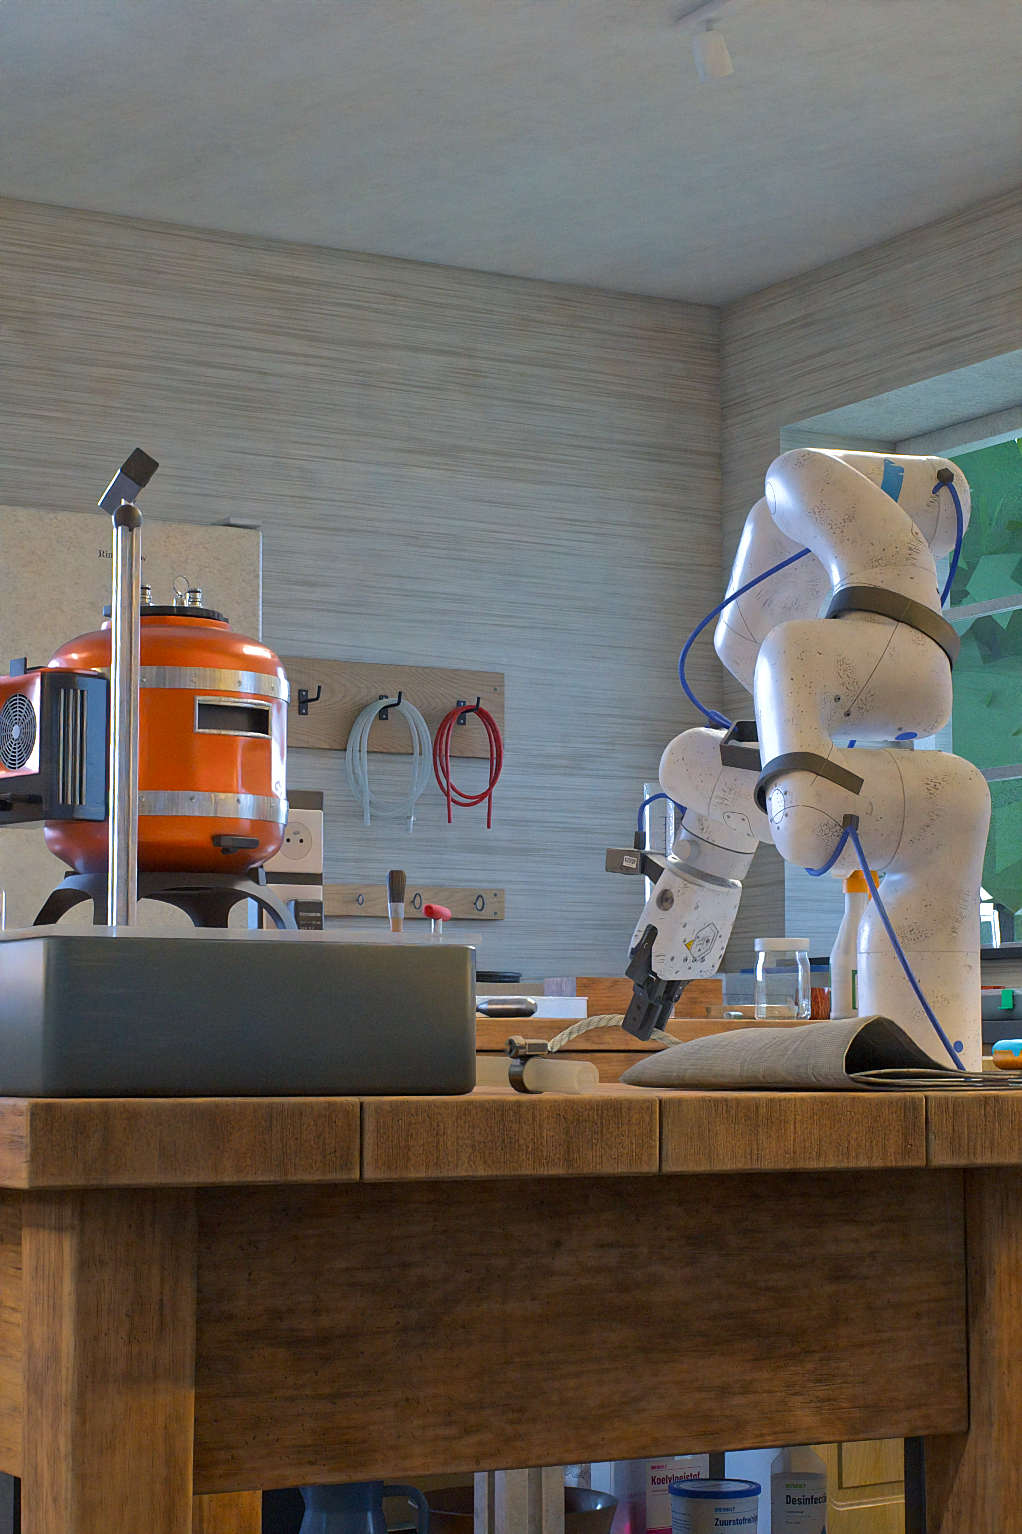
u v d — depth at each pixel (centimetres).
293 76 541.9
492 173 601.6
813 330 673.4
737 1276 113.6
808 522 233.8
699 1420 112.2
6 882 537.4
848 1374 115.8
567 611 678.9
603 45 525.4
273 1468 103.1
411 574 659.0
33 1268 101.4
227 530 566.4
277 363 646.8
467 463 669.0
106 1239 99.3
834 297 666.8
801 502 234.0
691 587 697.0
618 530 688.0
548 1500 193.6
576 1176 106.0
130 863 262.8
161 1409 99.8
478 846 661.4
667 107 559.8
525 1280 108.9
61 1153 96.1
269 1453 103.1
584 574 682.2
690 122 568.8
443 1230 107.3
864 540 230.1
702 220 635.4
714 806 263.3
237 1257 103.1
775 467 237.9
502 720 665.0
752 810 261.5
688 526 698.1
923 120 567.5
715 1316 112.9
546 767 672.3
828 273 669.3
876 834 220.4
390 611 655.5
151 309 632.6
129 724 264.4
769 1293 114.3
